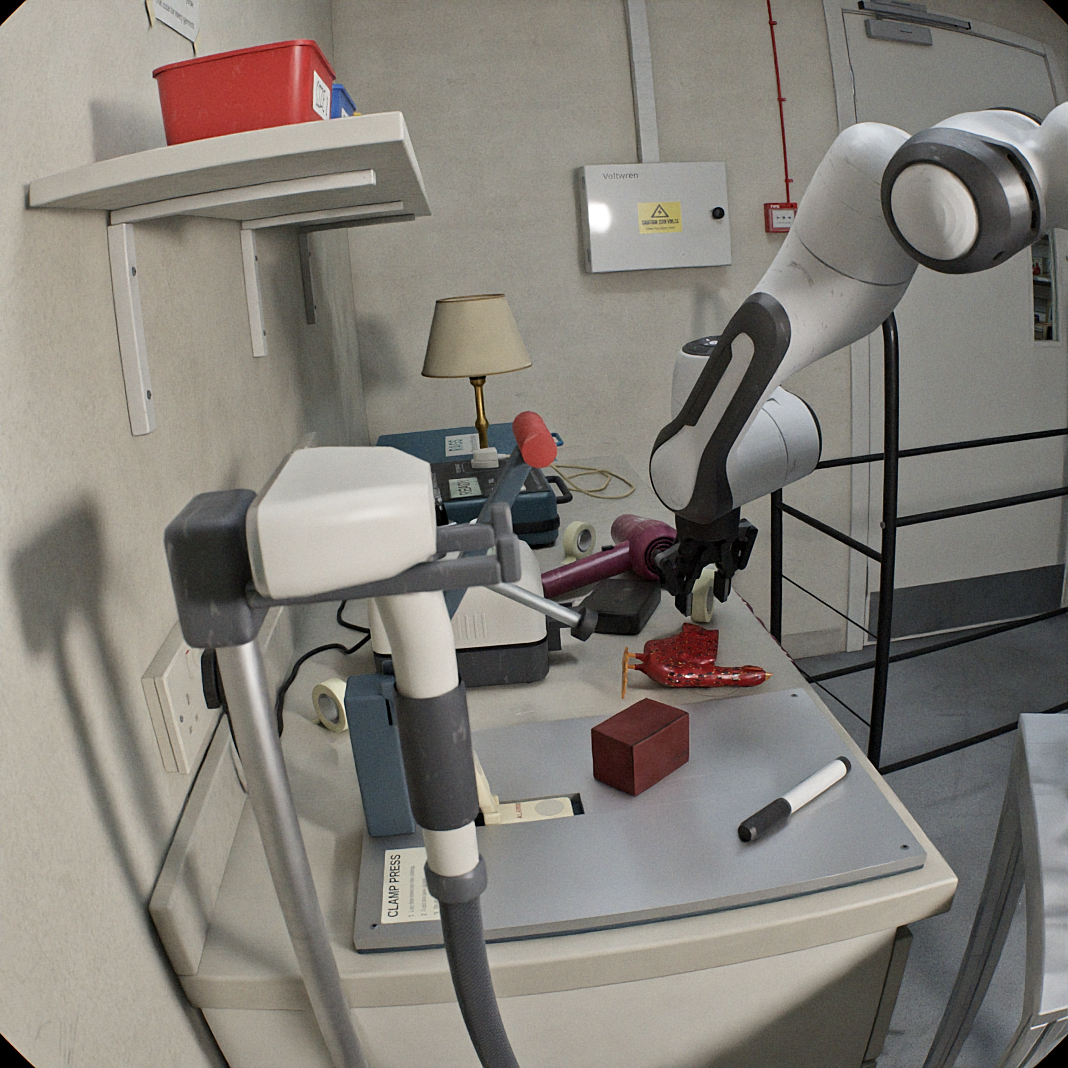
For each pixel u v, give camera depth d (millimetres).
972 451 2912
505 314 1793
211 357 987
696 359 946
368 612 1024
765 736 873
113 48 640
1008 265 2738
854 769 799
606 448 2795
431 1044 662
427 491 402
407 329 2639
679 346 2726
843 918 649
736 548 1159
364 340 2636
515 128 2500
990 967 862
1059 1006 438
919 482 2925
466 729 456
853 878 667
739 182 2599
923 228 566
